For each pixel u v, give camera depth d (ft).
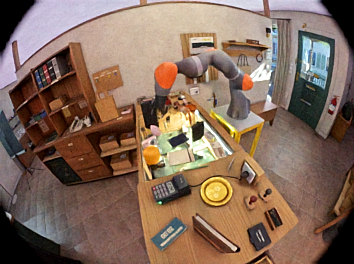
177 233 1.345
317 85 4.998
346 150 3.572
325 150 4.514
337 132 4.545
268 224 1.187
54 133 4.214
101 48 3.593
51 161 4.110
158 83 2.343
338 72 2.858
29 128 3.337
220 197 1.712
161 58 4.508
